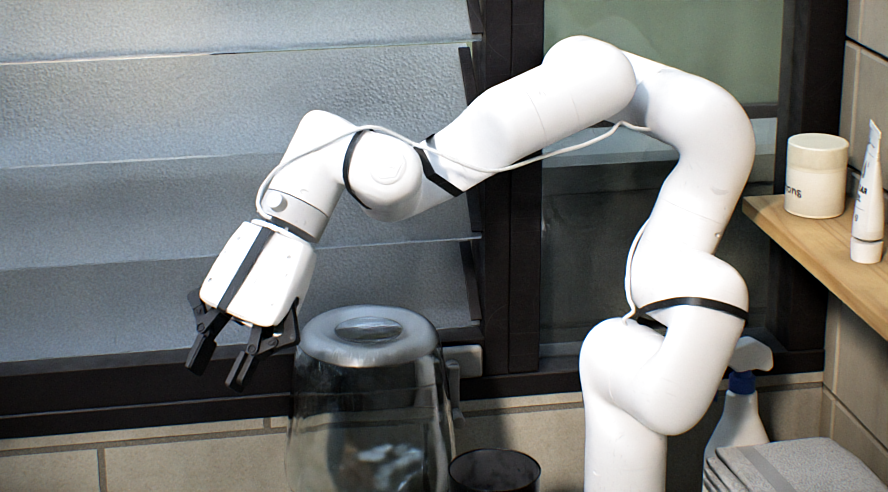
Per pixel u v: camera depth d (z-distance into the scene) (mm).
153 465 1979
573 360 2064
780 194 1995
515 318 2006
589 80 1781
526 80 1790
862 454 1998
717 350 1790
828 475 1814
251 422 1985
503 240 1974
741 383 1965
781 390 2098
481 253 1996
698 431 2095
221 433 1982
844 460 1852
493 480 1845
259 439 1993
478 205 1975
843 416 2048
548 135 1788
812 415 2117
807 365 2090
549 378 2032
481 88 1939
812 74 1981
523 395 2034
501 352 2016
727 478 1853
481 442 2046
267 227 1744
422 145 1784
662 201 1859
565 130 1794
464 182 1852
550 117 1777
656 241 1849
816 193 1897
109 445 1962
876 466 1961
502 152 1798
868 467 1983
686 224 1836
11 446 1941
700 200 1832
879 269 1750
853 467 1833
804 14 1970
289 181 1756
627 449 1873
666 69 1904
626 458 1875
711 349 1785
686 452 2100
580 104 1781
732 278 1785
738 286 1788
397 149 1749
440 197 1856
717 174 1817
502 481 1844
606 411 1883
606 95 1786
